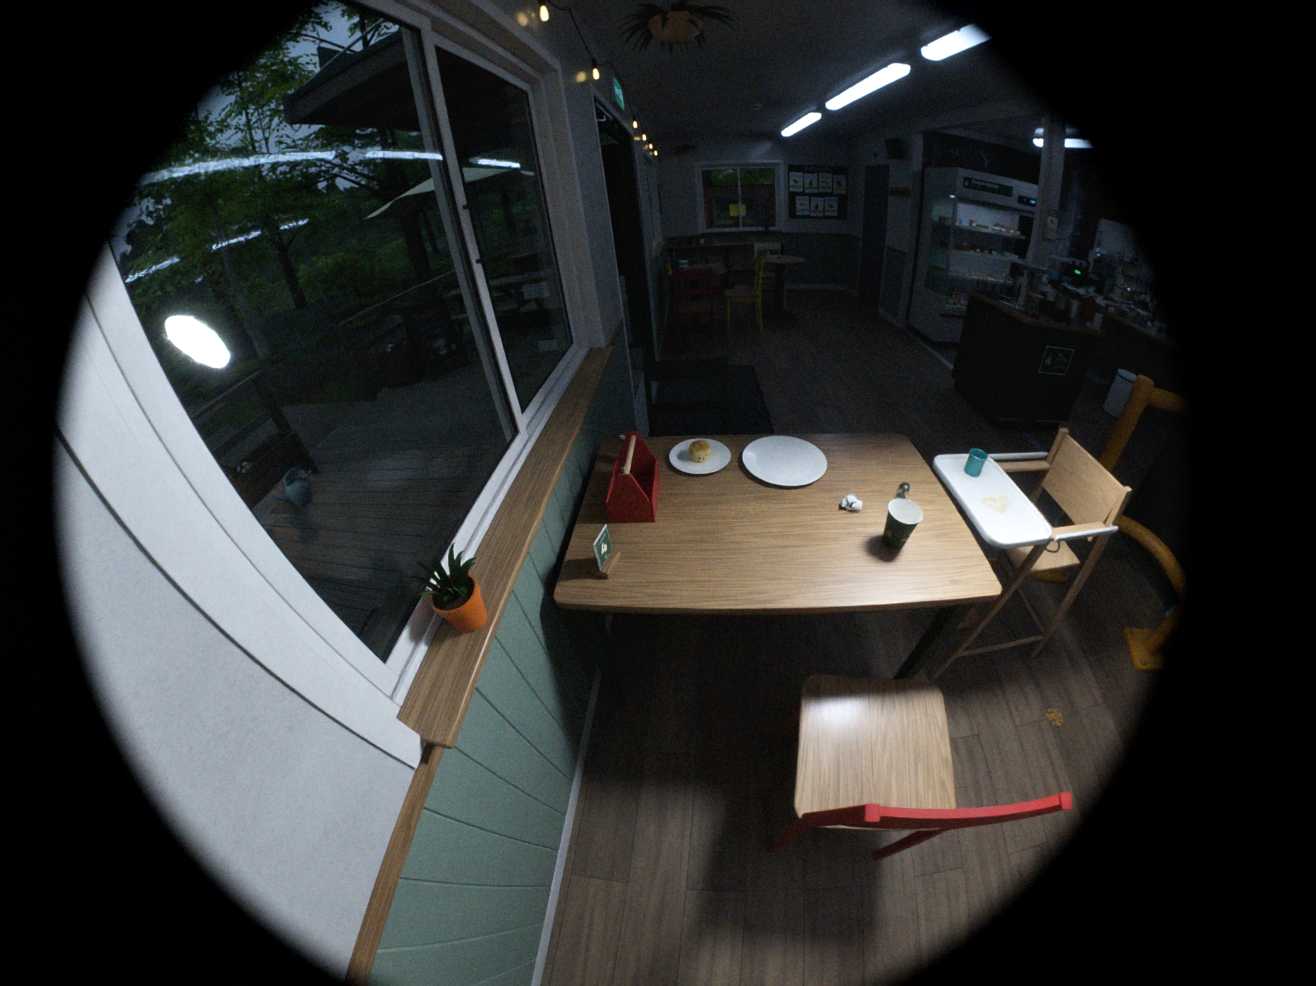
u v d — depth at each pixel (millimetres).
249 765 238
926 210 3310
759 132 4478
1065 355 1915
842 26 1179
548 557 1029
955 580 791
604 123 1927
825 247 5549
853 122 3393
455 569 603
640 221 3083
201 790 184
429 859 442
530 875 751
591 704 1371
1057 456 1009
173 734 178
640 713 1380
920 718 803
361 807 357
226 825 193
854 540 948
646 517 1098
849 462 1195
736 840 980
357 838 335
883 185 3895
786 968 639
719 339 4335
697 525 1075
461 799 555
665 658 1551
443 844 482
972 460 1033
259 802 235
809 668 1411
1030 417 2265
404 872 385
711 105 3001
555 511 1088
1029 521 871
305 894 238
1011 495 962
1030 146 2517
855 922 697
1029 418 2272
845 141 4458
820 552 938
